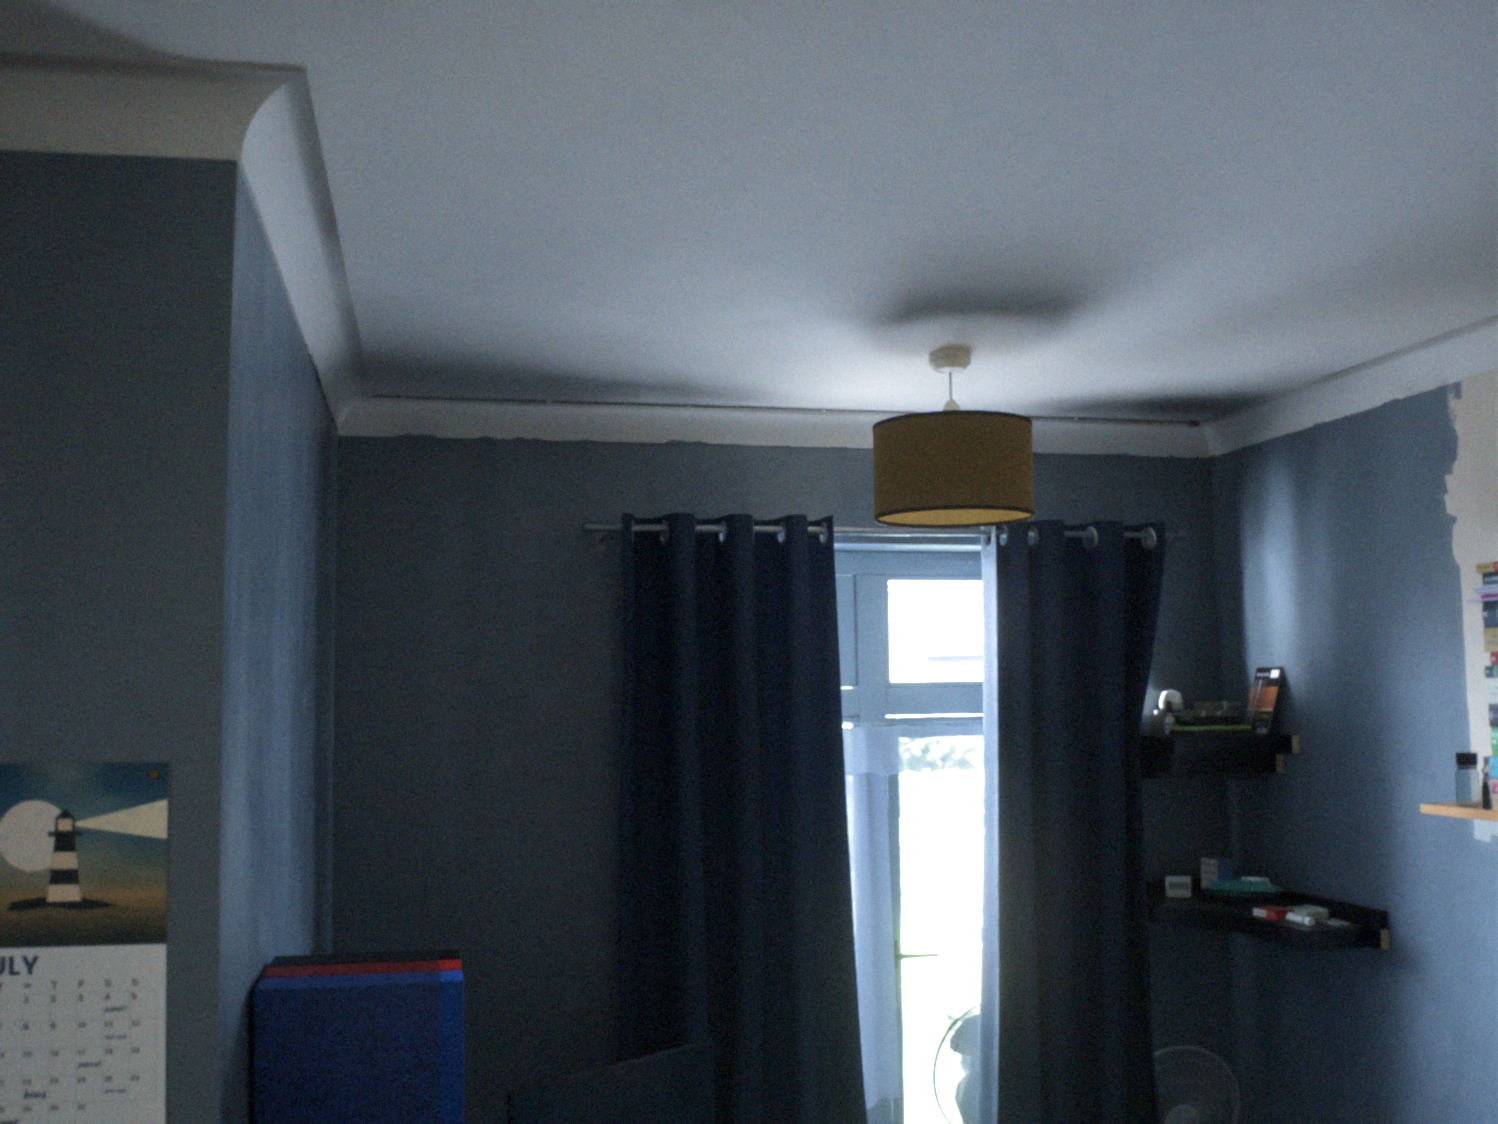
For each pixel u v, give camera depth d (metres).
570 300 2.504
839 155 1.837
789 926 3.324
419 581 3.335
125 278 1.567
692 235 2.156
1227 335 2.799
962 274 2.374
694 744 3.297
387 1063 1.775
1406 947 2.990
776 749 3.431
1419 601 2.970
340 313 2.533
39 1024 1.477
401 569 3.328
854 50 1.531
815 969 3.409
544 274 2.346
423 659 3.320
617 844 3.376
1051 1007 3.430
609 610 3.424
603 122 1.720
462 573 3.358
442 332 2.712
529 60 1.545
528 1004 3.298
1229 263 2.319
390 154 1.809
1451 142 1.791
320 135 1.741
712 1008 3.355
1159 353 2.948
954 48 1.528
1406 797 3.002
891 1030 3.615
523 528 3.398
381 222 2.071
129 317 1.564
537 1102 2.726
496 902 3.304
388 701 3.294
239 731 1.686
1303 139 1.785
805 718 3.350
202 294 1.584
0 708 1.499
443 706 3.320
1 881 1.482
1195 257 2.286
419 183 1.915
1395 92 1.639
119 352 1.559
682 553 3.326
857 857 3.578
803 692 3.355
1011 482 2.786
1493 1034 2.726
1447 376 2.879
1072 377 3.172
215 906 1.527
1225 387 3.289
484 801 3.320
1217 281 2.423
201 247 1.588
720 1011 3.353
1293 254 2.270
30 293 1.544
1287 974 3.419
